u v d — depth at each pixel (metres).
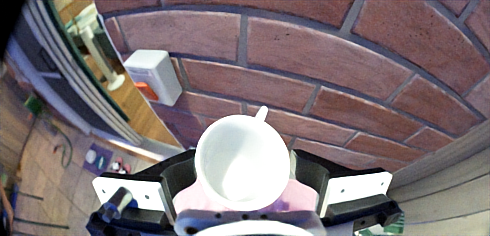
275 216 0.055
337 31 0.165
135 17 0.142
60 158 0.798
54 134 0.827
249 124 0.153
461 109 0.204
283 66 0.221
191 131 0.453
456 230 0.303
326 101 0.269
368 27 0.149
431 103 0.217
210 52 0.209
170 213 0.064
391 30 0.144
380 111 0.265
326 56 0.196
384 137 0.336
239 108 0.325
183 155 0.111
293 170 0.139
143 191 0.054
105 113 0.736
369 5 0.127
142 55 0.185
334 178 0.081
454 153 0.329
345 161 0.467
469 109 0.200
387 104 0.250
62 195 0.668
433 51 0.145
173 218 0.067
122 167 1.034
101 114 0.694
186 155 0.112
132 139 1.108
